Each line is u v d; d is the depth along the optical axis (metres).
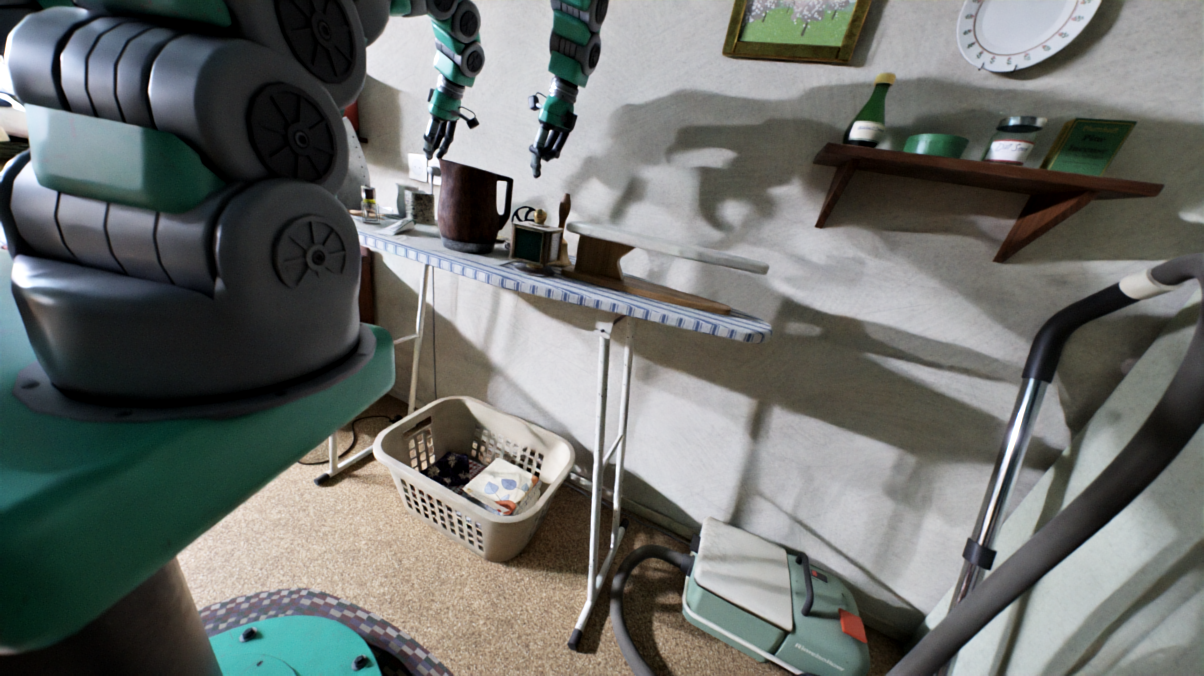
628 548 1.124
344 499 1.102
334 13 0.241
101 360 0.193
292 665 0.702
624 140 0.927
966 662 0.803
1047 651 0.659
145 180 0.189
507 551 0.982
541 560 1.038
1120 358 0.689
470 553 1.019
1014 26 0.618
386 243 0.737
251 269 0.207
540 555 1.051
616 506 1.033
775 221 0.847
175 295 0.198
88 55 0.185
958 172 0.609
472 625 0.861
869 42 0.700
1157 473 0.464
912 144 0.648
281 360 0.238
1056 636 0.653
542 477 1.211
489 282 0.663
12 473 0.161
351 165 0.961
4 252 0.359
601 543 1.123
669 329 1.025
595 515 0.841
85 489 0.164
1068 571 0.667
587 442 1.260
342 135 0.267
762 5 0.740
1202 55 0.560
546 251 0.669
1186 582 0.519
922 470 0.876
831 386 0.902
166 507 0.192
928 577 0.942
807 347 0.898
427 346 1.440
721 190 0.873
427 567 0.963
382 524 1.051
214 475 0.214
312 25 0.227
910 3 0.664
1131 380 0.665
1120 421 0.661
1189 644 0.498
